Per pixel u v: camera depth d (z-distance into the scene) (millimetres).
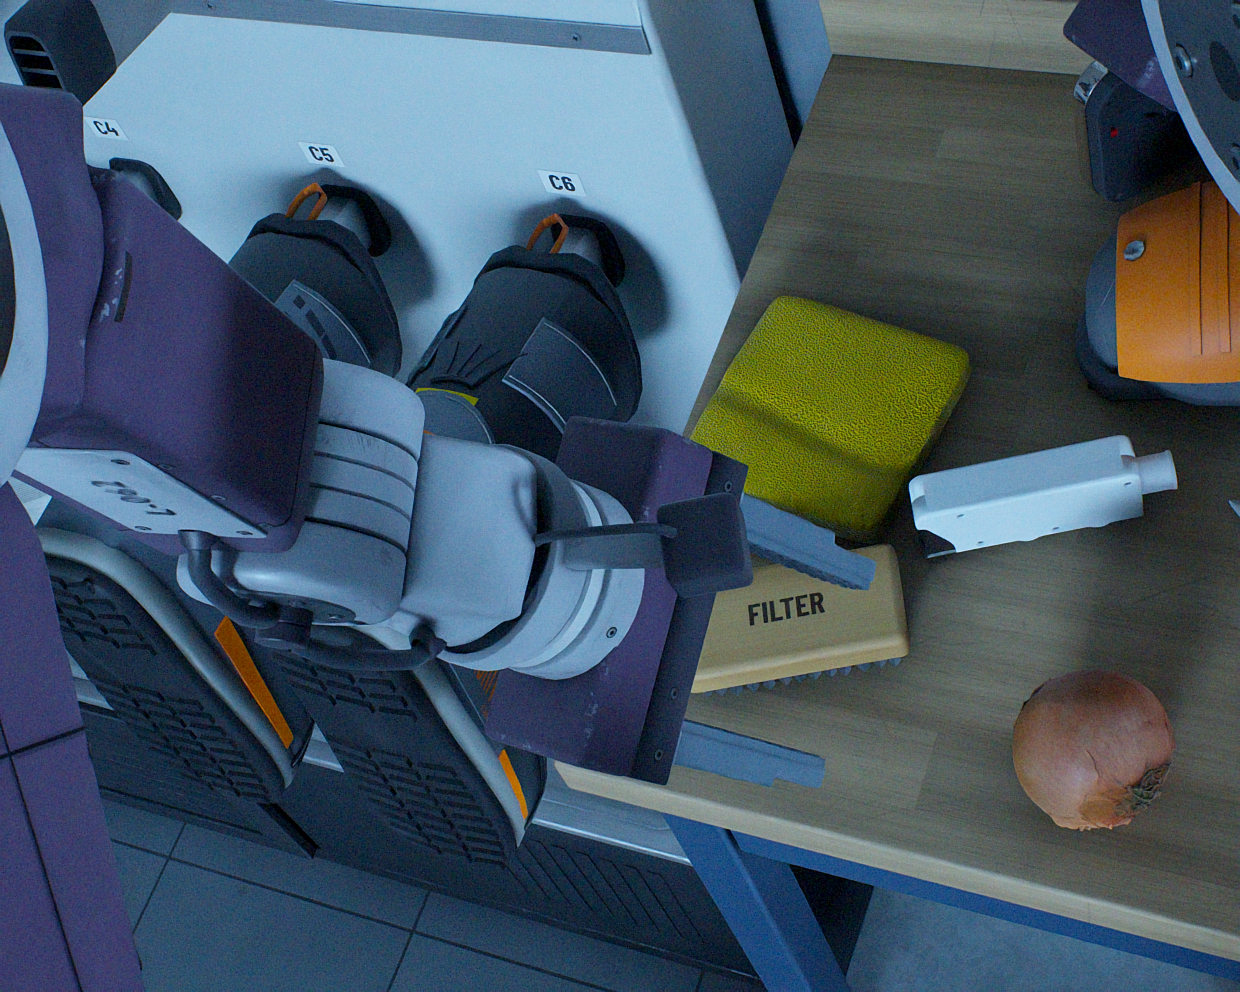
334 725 1198
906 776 985
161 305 418
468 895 1859
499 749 1214
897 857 972
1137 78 656
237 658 1272
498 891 1806
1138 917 922
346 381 539
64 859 344
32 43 822
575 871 1651
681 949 1747
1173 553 1011
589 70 1174
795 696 1025
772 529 700
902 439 1071
